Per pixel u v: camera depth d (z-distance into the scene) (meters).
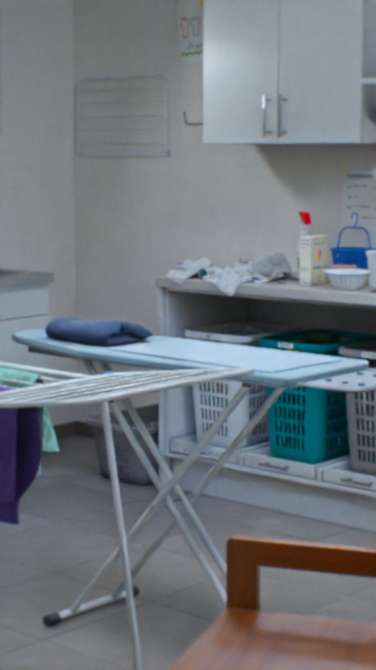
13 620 4.129
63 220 6.689
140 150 6.407
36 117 6.497
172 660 3.803
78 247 6.752
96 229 6.655
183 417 5.758
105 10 6.471
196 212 6.211
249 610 1.861
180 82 6.199
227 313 5.918
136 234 6.477
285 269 5.490
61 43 6.577
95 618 4.147
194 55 6.127
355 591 4.405
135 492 5.698
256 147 5.942
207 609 4.230
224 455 3.899
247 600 1.866
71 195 6.715
